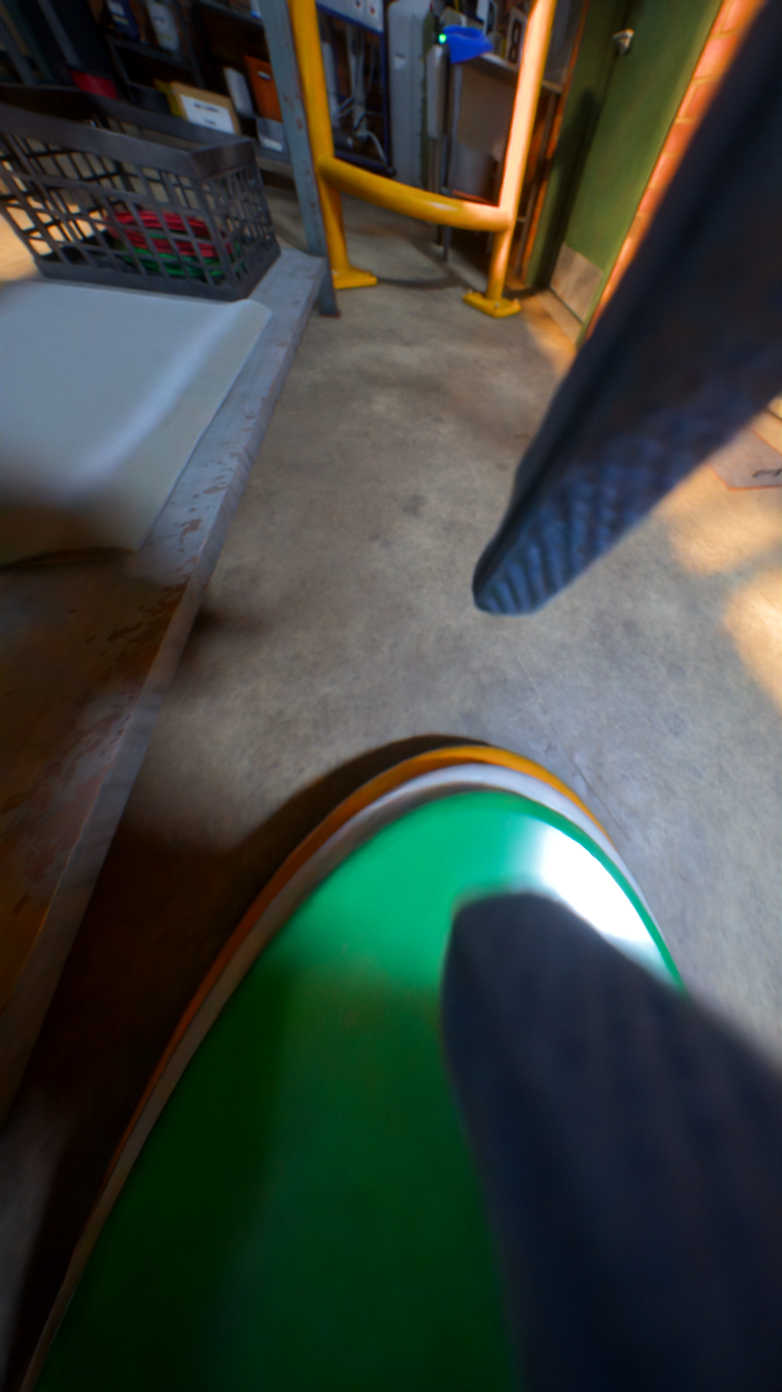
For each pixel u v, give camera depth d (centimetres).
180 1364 12.8
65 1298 14.5
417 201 105.3
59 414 38.6
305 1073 17.1
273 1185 15.2
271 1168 15.4
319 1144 16.0
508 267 227.2
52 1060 23.5
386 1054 18.0
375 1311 14.1
